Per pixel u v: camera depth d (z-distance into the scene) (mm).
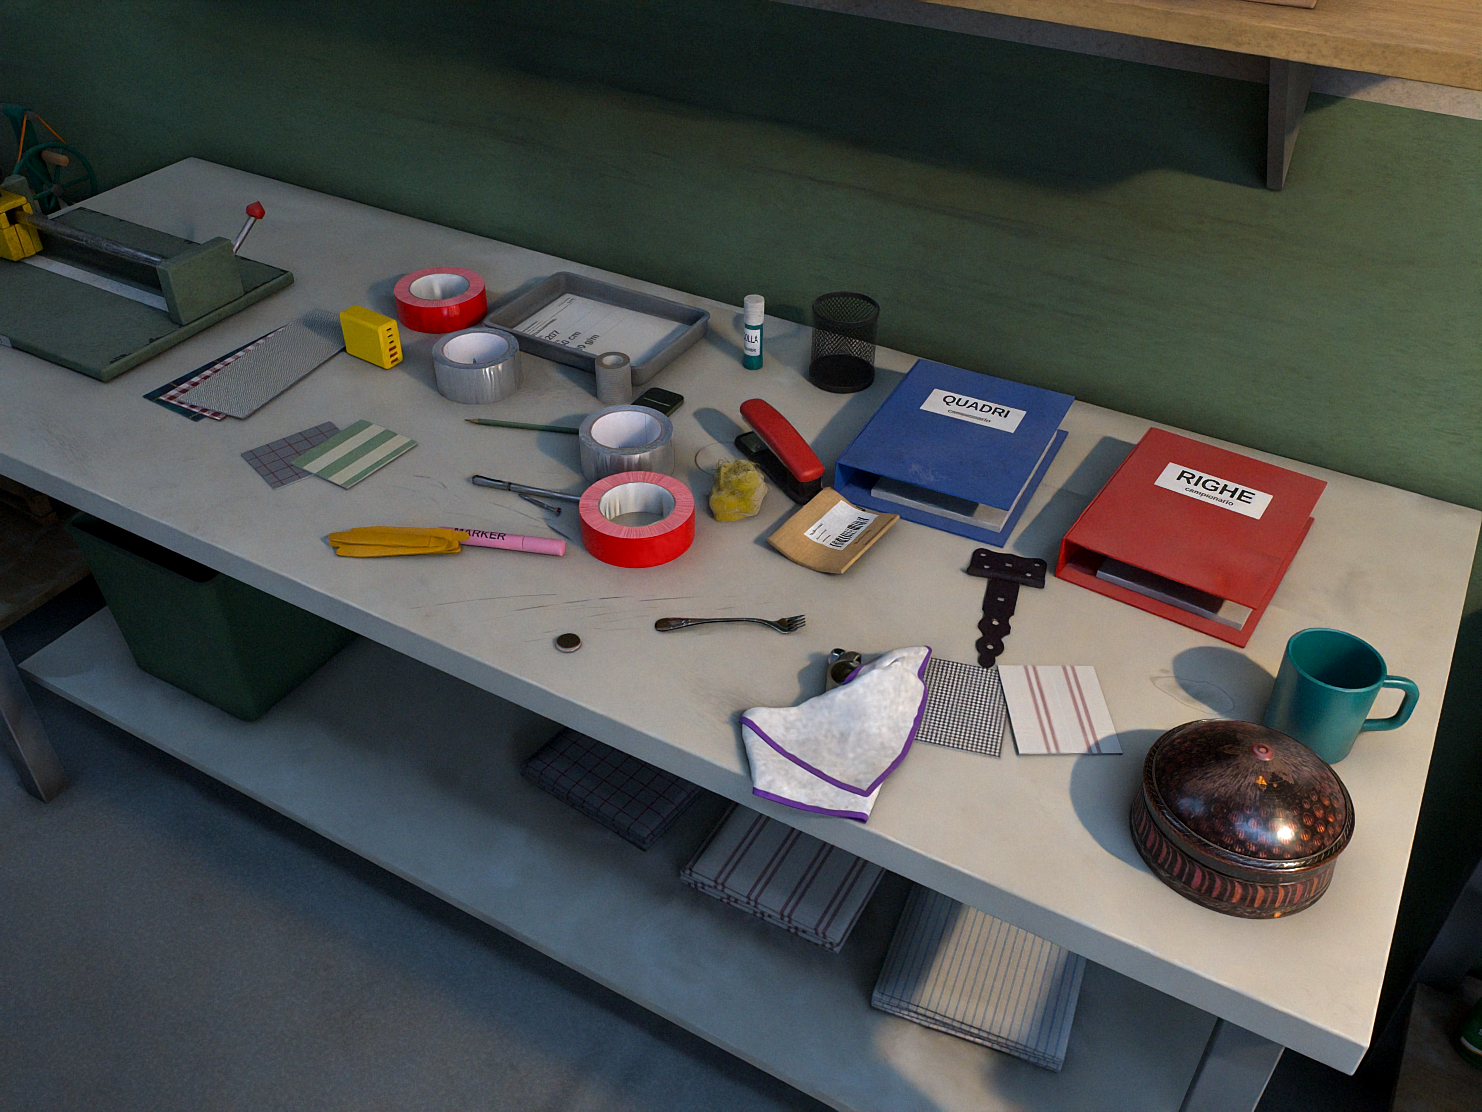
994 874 1022
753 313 1588
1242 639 1238
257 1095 1826
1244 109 1317
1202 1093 1103
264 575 1329
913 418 1455
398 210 2012
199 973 1979
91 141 2308
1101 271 1488
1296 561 1338
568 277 1782
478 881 1811
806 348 1682
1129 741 1136
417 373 1624
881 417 1456
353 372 1625
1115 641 1239
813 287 1700
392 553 1327
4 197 1781
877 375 1629
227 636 1923
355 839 1868
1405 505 1418
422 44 1809
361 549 1331
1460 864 1679
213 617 1891
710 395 1588
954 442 1417
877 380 1619
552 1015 1928
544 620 1256
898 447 1408
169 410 1551
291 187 2082
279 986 1963
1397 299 1342
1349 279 1355
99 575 1998
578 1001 1947
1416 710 1169
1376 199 1301
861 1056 1607
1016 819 1066
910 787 1092
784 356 1665
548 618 1259
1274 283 1397
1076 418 1553
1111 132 1397
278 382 1594
